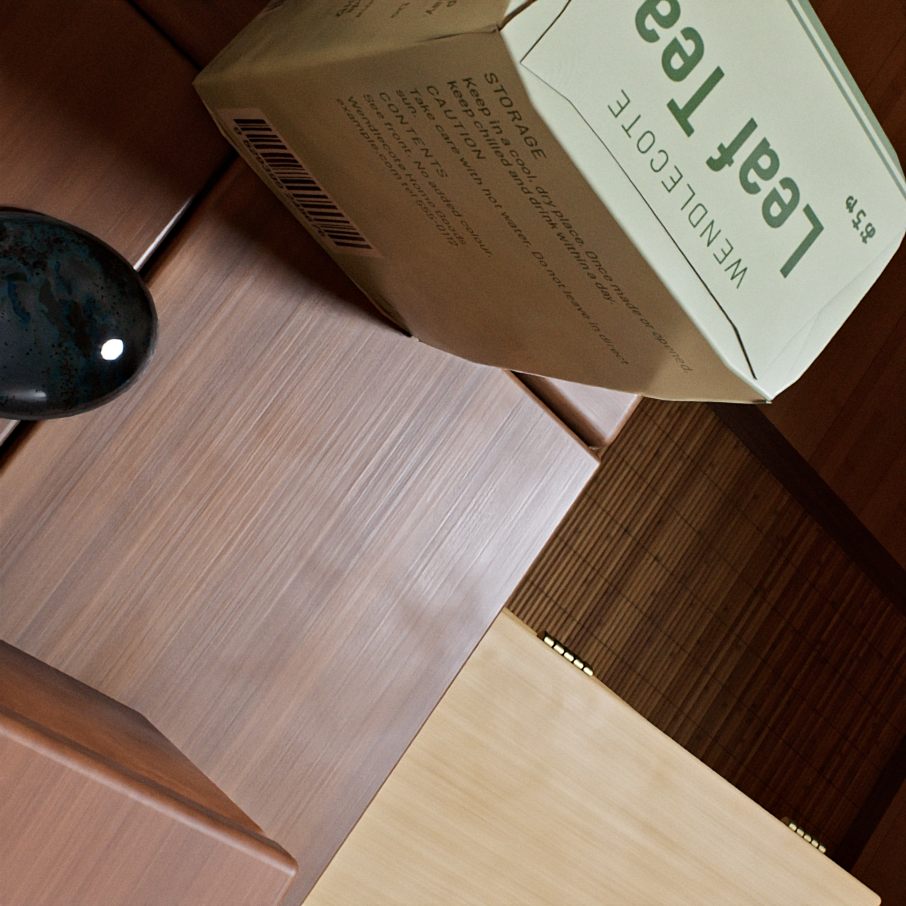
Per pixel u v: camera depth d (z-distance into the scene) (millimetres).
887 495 1386
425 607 246
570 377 196
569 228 158
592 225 154
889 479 1384
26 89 198
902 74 1306
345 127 177
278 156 203
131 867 160
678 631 1269
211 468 221
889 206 169
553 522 258
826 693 1385
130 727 198
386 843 487
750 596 1310
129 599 217
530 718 512
